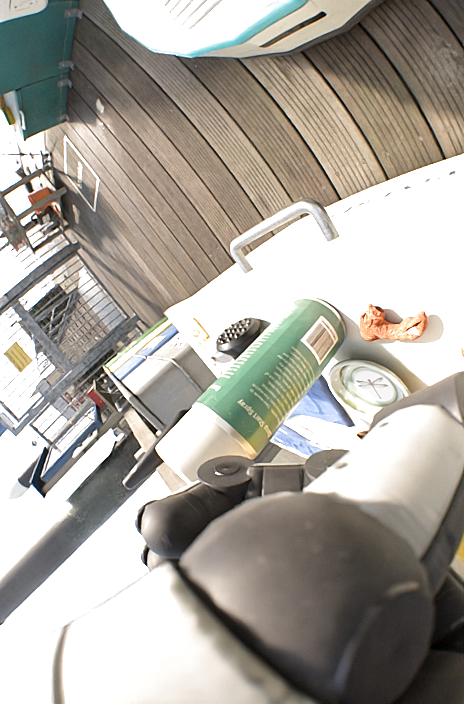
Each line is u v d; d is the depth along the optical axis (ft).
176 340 2.870
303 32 0.650
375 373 0.738
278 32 0.637
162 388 2.165
